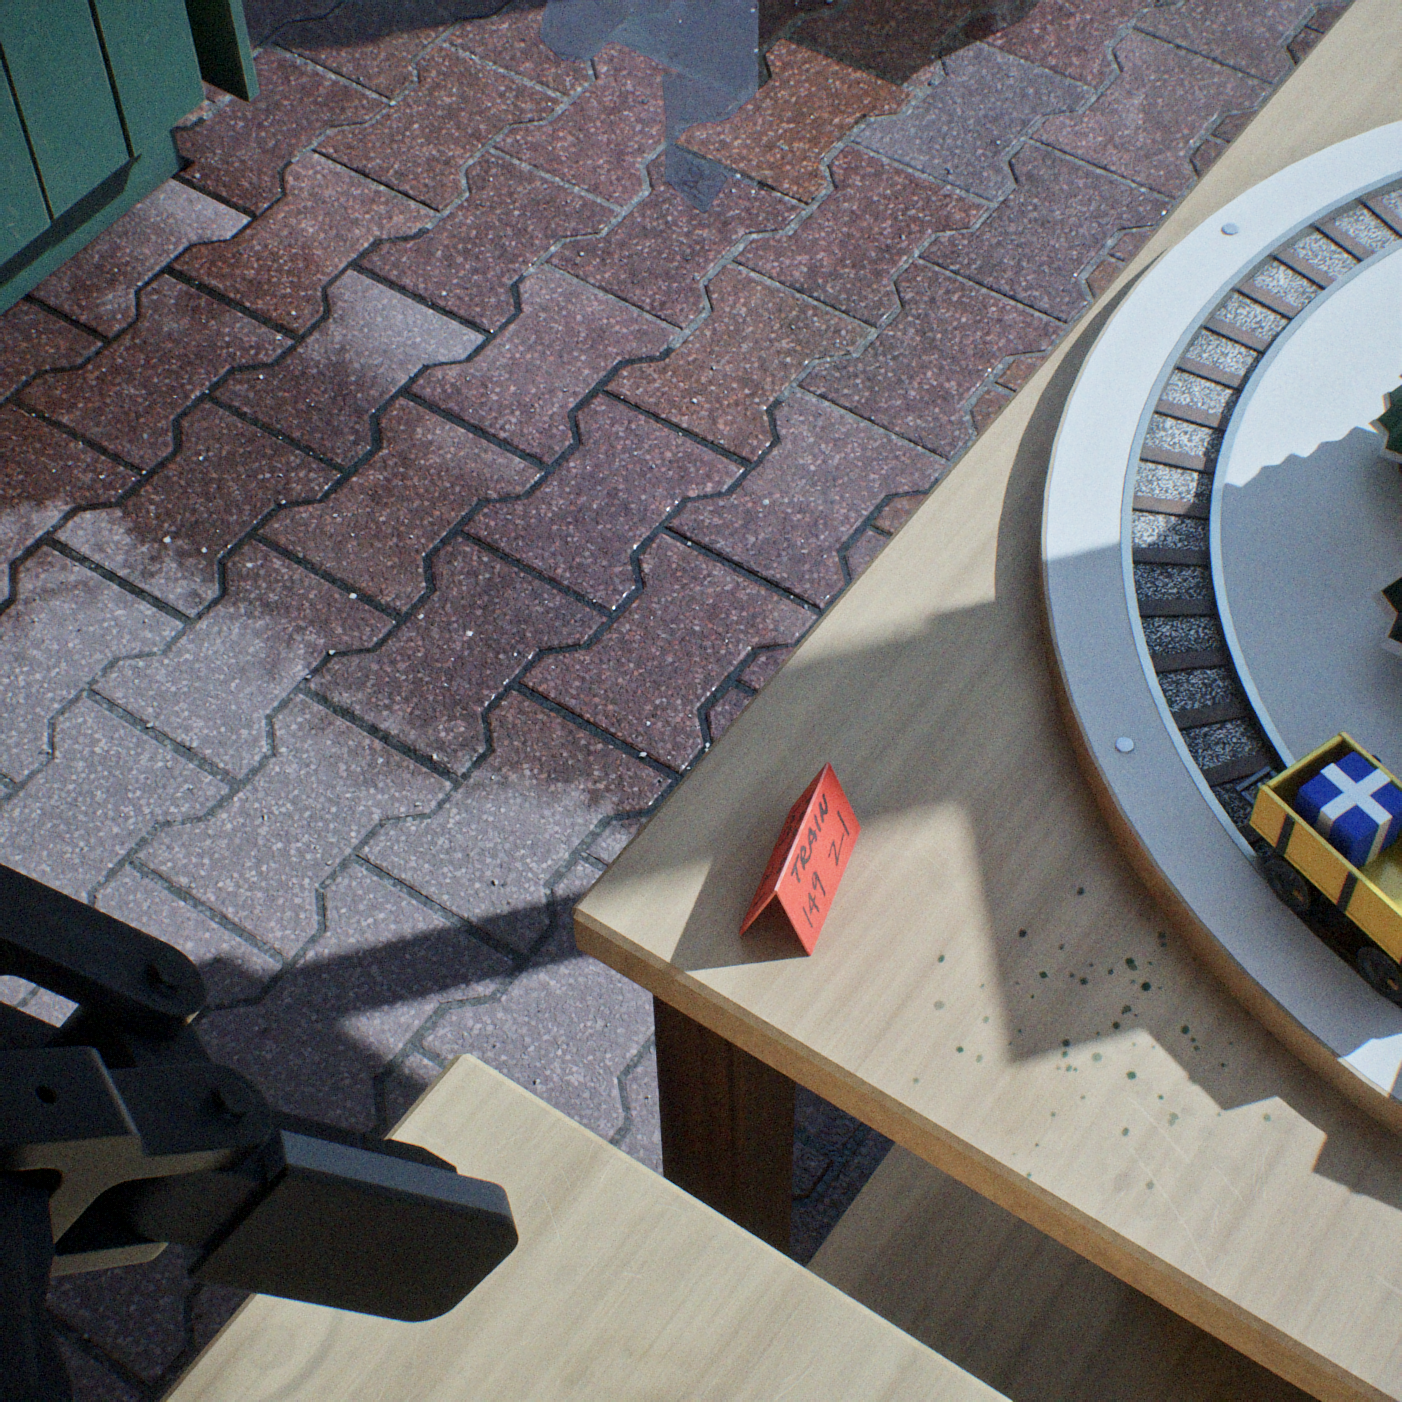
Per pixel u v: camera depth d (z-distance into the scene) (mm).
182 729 1900
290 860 1825
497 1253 307
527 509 2031
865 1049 862
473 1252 306
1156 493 1004
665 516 2026
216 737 1895
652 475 2052
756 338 2148
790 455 2063
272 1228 290
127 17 2048
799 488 2040
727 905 899
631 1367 689
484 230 2238
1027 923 892
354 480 2054
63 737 1897
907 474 2048
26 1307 244
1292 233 1085
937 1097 850
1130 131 2306
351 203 2263
